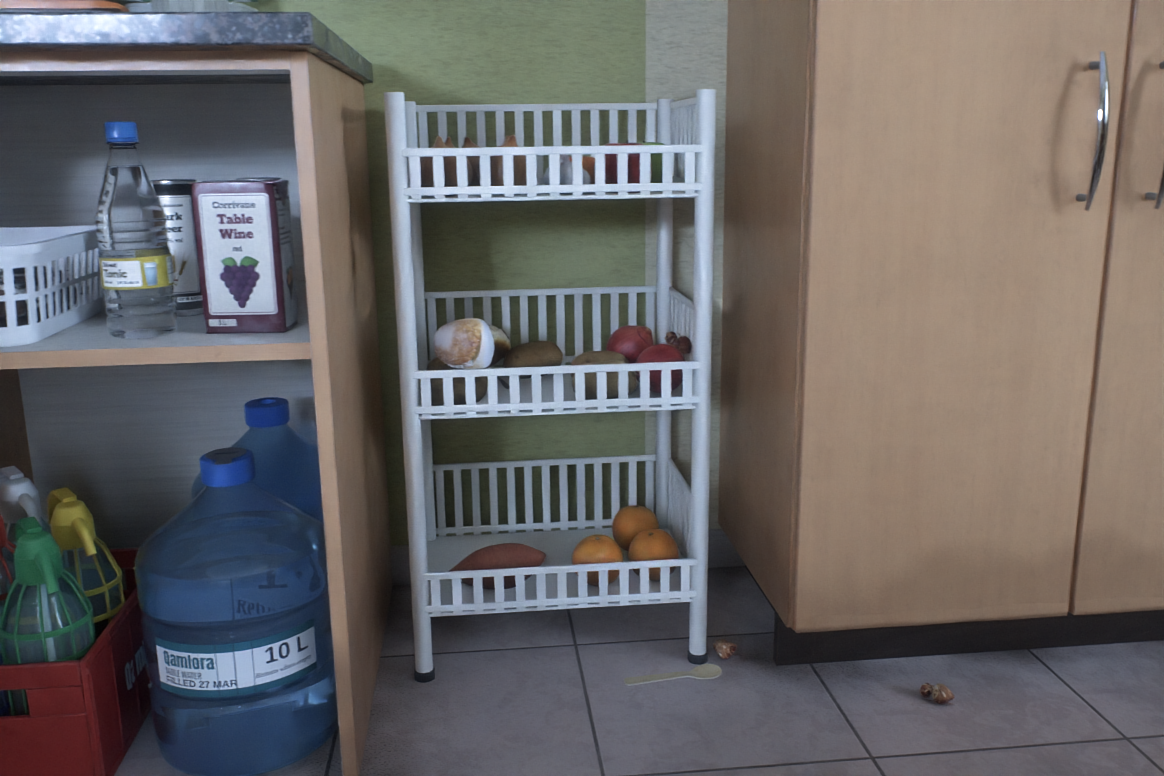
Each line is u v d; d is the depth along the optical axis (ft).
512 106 5.053
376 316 5.325
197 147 5.054
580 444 5.651
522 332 5.318
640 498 5.761
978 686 4.558
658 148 4.234
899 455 4.368
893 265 4.174
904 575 4.500
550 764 4.030
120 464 5.370
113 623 4.061
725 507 5.645
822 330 4.205
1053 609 4.612
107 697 3.953
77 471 5.355
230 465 3.928
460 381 4.488
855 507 4.401
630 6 5.155
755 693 4.526
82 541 4.085
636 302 5.503
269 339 3.643
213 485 3.937
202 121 5.029
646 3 5.160
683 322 4.990
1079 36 4.041
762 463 4.870
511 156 4.182
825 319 4.196
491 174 4.287
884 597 4.515
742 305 5.128
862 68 3.981
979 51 4.013
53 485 5.358
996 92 4.057
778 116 4.418
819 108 3.998
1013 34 4.012
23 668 3.739
